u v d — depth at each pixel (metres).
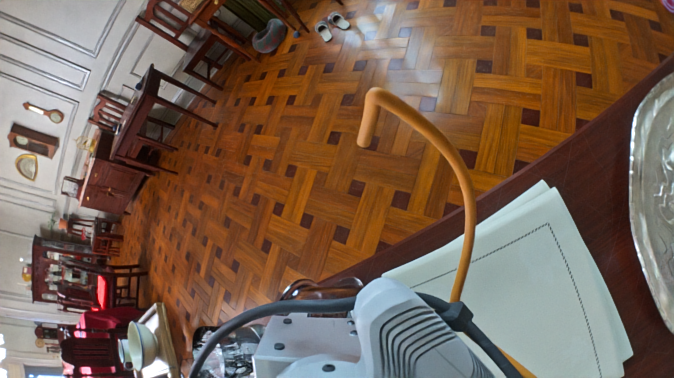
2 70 1.153
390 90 1.264
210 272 1.784
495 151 0.926
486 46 1.013
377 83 1.318
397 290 0.092
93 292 2.437
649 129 0.144
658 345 0.106
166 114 2.768
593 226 0.185
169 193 2.531
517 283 0.214
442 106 1.091
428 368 0.087
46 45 1.355
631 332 0.132
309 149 1.480
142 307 2.537
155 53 2.109
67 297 2.015
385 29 1.373
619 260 0.161
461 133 1.020
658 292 0.112
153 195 2.853
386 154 1.201
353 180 1.271
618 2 0.603
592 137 0.197
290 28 1.941
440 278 0.257
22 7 0.904
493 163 0.923
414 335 0.087
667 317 0.098
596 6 0.685
